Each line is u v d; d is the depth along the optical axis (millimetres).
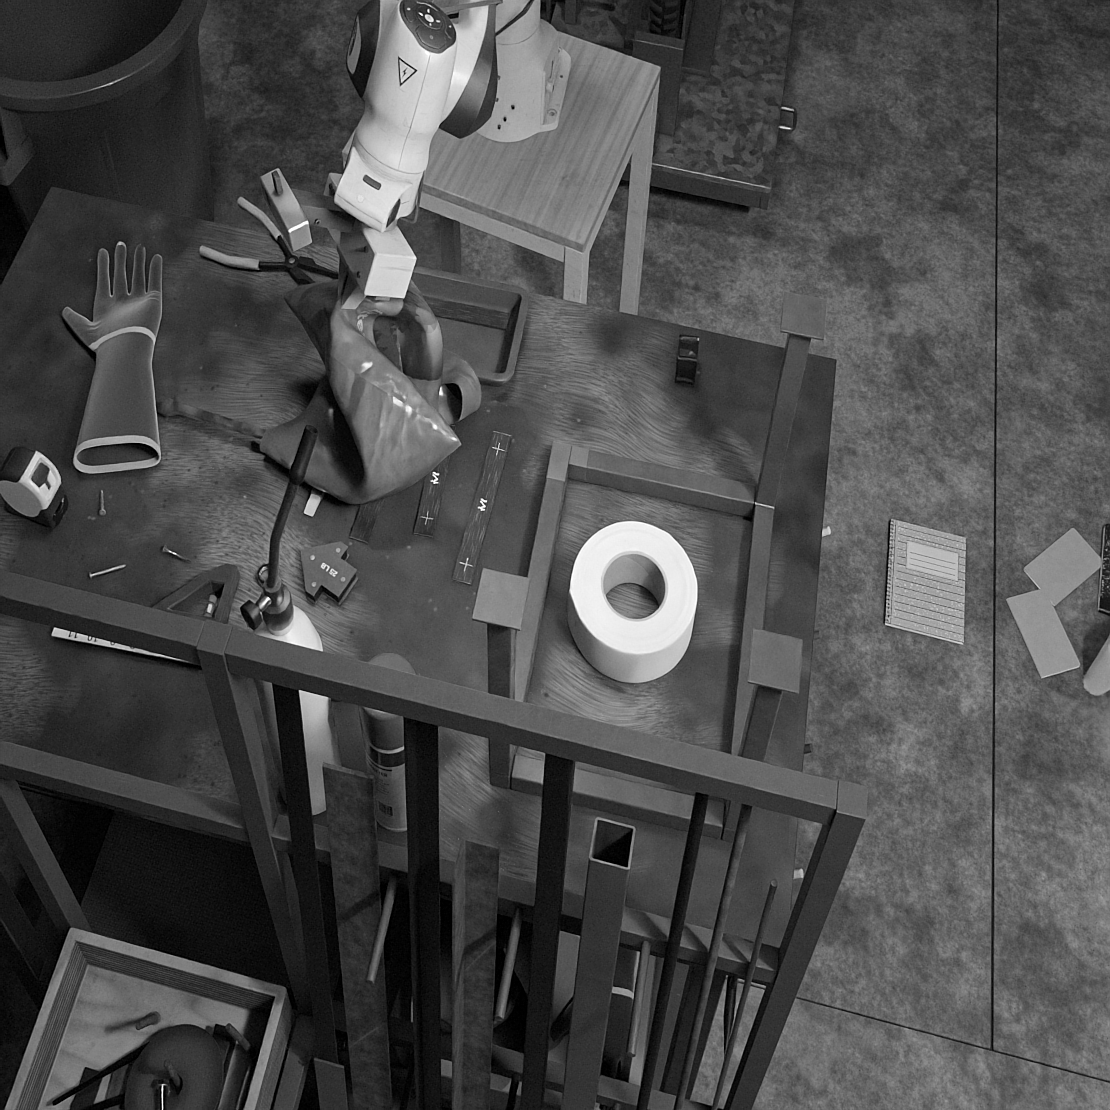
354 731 1530
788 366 1504
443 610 1613
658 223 3258
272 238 1909
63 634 1567
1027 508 2869
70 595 1127
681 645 1563
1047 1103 2258
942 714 2617
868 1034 2305
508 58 2051
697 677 1578
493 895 1298
